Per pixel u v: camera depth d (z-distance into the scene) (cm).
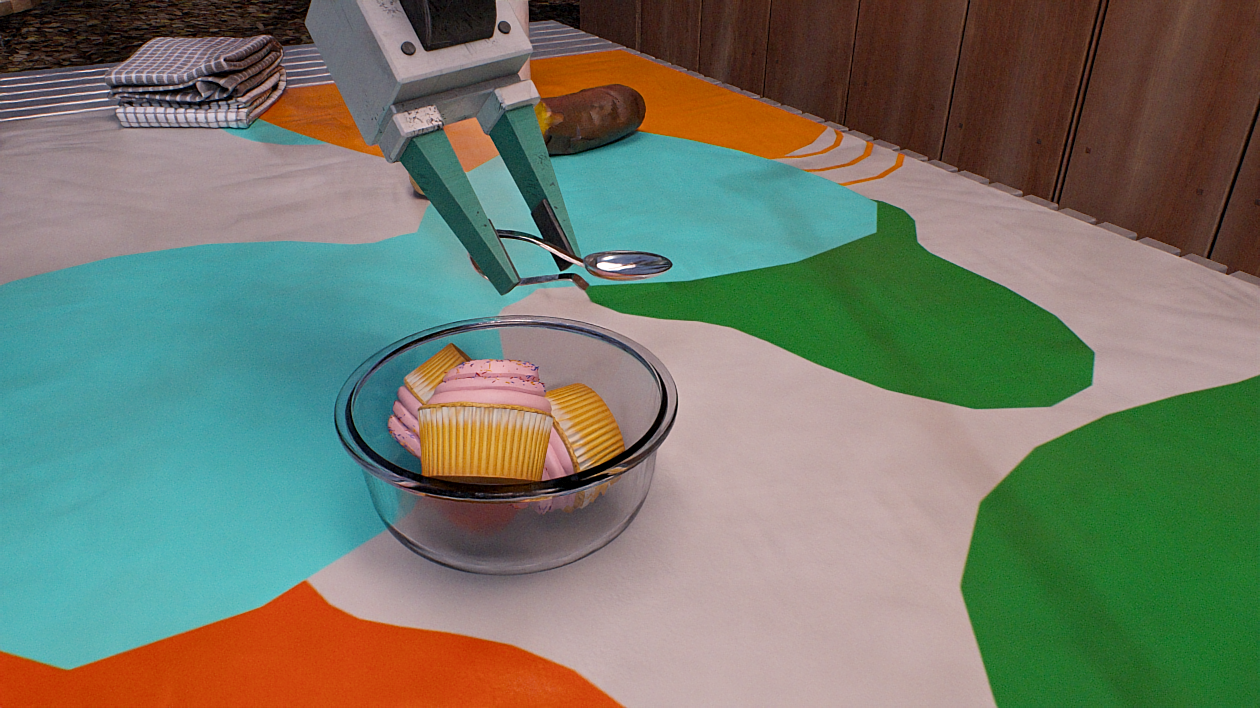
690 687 41.0
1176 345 68.5
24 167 96.4
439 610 44.7
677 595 45.8
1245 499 53.1
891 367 65.0
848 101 138.3
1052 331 70.0
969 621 44.7
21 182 92.6
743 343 67.5
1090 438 58.0
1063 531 50.4
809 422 59.0
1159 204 103.6
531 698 40.4
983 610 45.3
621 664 42.1
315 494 51.9
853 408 60.4
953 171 102.1
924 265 79.7
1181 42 97.5
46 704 39.6
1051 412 60.5
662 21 171.9
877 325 70.3
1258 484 54.3
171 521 49.8
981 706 40.5
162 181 93.6
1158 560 48.6
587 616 44.5
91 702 39.7
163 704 39.7
